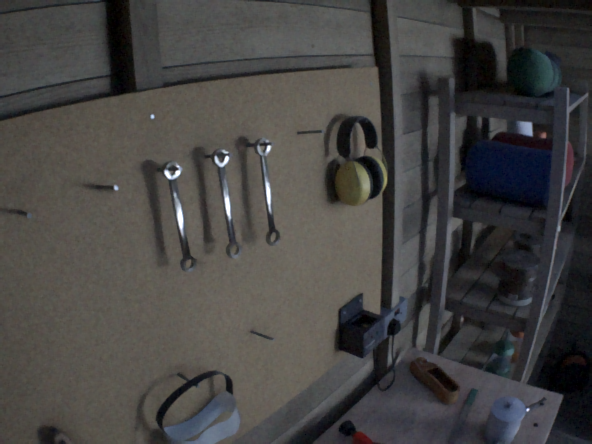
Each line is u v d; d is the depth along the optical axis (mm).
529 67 1297
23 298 501
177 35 677
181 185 666
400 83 1131
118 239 601
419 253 1521
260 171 784
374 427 1172
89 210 559
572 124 1991
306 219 903
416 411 1210
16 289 492
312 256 941
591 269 2107
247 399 872
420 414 1194
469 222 1810
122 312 623
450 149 1333
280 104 789
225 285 771
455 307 1530
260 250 820
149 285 653
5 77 486
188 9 679
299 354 976
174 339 705
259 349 870
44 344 531
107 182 573
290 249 883
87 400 592
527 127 1703
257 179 782
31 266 506
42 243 514
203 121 673
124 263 614
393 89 1108
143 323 655
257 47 809
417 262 1523
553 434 1841
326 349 1057
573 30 1802
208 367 774
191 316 725
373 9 1061
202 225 710
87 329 581
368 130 952
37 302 518
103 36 582
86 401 591
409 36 1228
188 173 672
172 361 709
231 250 767
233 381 830
